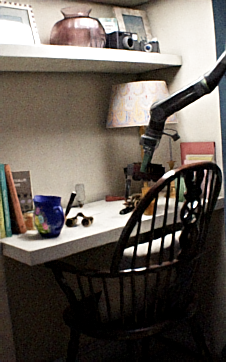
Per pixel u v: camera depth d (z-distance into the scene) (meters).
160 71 2.029
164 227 1.344
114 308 1.475
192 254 1.459
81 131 1.941
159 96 1.802
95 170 2.003
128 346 1.458
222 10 1.803
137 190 2.185
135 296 1.408
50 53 1.470
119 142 2.092
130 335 1.429
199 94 1.478
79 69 1.823
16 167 1.737
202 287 2.014
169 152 2.060
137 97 1.781
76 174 1.934
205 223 1.507
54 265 1.515
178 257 1.410
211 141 1.863
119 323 1.510
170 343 1.839
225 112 1.836
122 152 2.108
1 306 1.386
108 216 1.645
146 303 1.424
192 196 1.387
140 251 1.424
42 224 1.366
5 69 1.635
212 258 1.946
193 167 1.342
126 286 1.443
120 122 1.802
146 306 1.429
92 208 1.839
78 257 1.960
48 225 1.365
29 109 1.764
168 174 1.290
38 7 1.765
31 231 1.491
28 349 1.804
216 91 1.804
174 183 1.953
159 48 1.855
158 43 1.841
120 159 2.101
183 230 1.395
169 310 1.497
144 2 2.030
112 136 2.062
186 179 1.345
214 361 1.984
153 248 1.457
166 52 1.983
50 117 1.832
